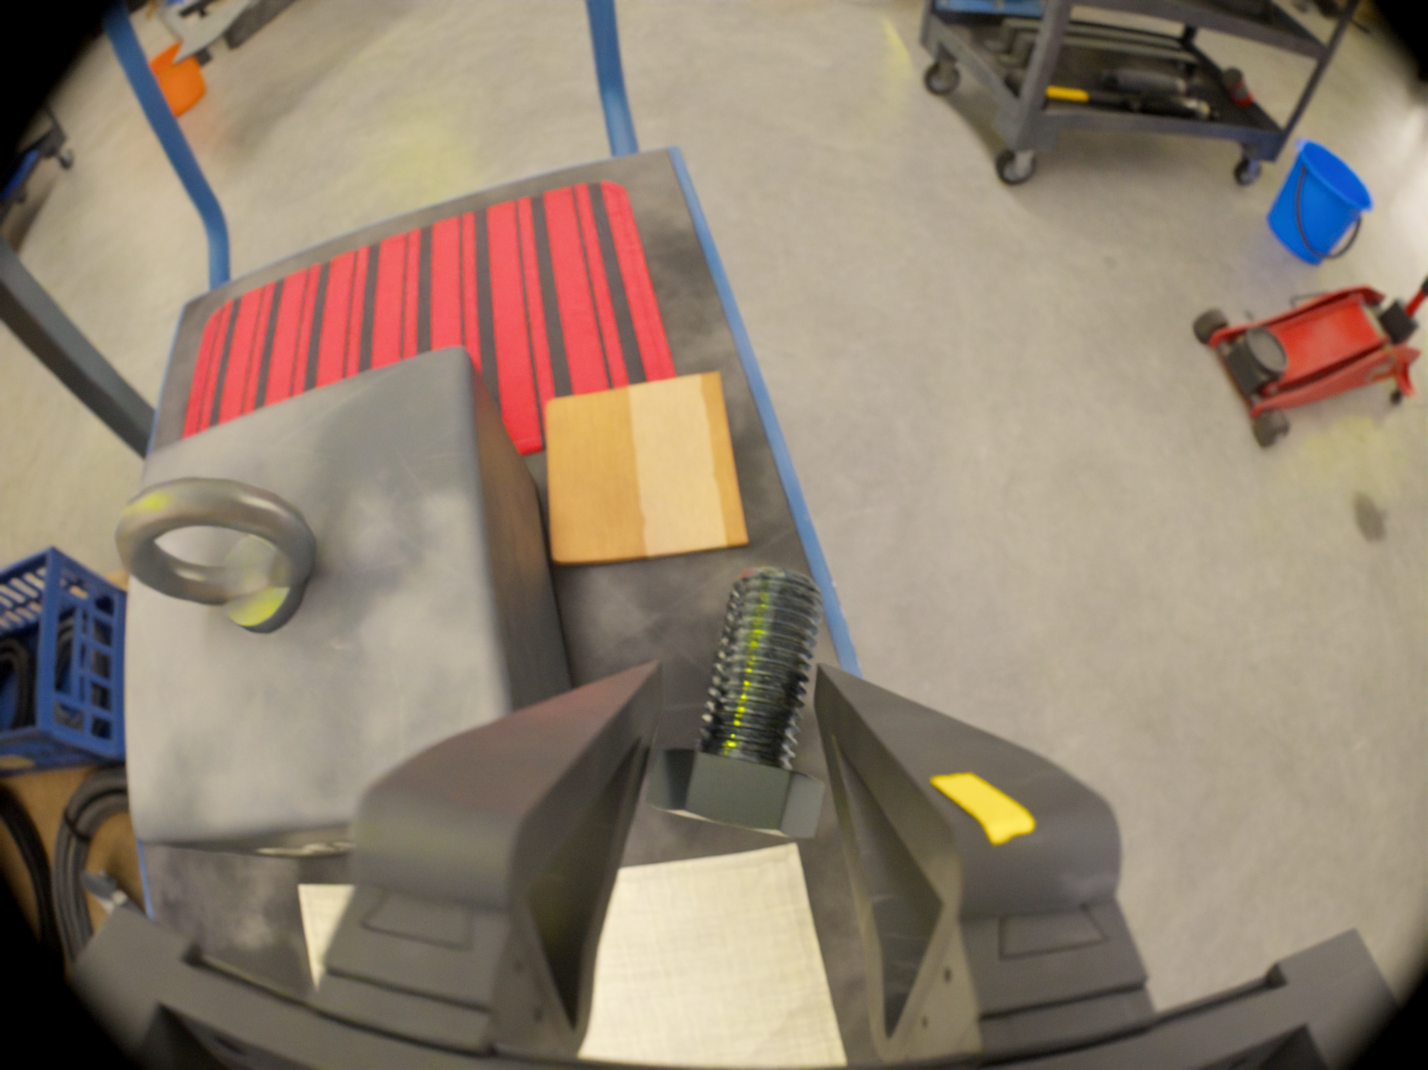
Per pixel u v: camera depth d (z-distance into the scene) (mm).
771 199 1417
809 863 367
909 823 82
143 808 224
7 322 374
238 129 1703
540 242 551
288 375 501
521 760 84
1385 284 1447
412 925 61
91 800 664
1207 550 1091
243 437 302
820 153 1489
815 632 144
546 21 1827
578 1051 85
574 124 1550
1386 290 1436
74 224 1609
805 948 346
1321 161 1327
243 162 1605
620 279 531
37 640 760
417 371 315
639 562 440
